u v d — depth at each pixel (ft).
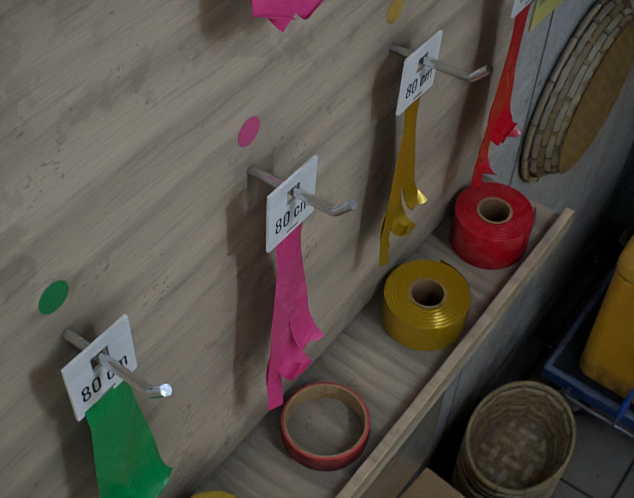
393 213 2.671
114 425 1.890
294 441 2.903
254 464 2.848
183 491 2.655
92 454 2.086
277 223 2.007
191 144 1.799
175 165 1.789
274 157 2.110
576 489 6.373
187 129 1.761
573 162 4.502
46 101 1.402
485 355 5.964
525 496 5.450
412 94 2.355
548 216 3.536
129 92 1.560
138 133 1.639
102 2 1.395
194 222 1.957
